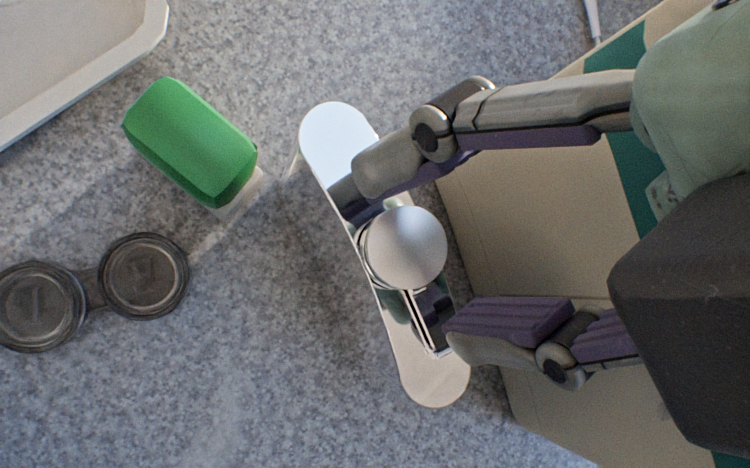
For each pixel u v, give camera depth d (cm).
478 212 25.6
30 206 25.6
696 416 6.4
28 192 25.6
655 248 6.3
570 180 18.4
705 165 7.2
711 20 6.7
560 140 10.0
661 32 13.1
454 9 29.9
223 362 26.8
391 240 16.9
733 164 6.9
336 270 23.3
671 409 6.7
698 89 6.8
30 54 25.6
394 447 28.1
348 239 18.5
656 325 6.1
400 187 14.6
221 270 27.0
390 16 29.2
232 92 27.5
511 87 11.5
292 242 27.7
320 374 27.6
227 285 27.0
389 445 28.0
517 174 21.3
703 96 6.8
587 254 18.8
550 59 30.7
